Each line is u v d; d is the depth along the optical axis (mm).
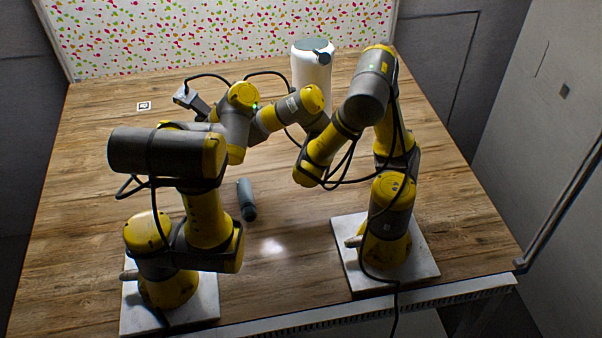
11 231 2132
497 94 1879
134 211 1164
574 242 1540
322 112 1013
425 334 1565
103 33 1463
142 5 1424
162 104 1463
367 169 1255
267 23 1549
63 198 1197
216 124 916
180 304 966
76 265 1057
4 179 1903
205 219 779
